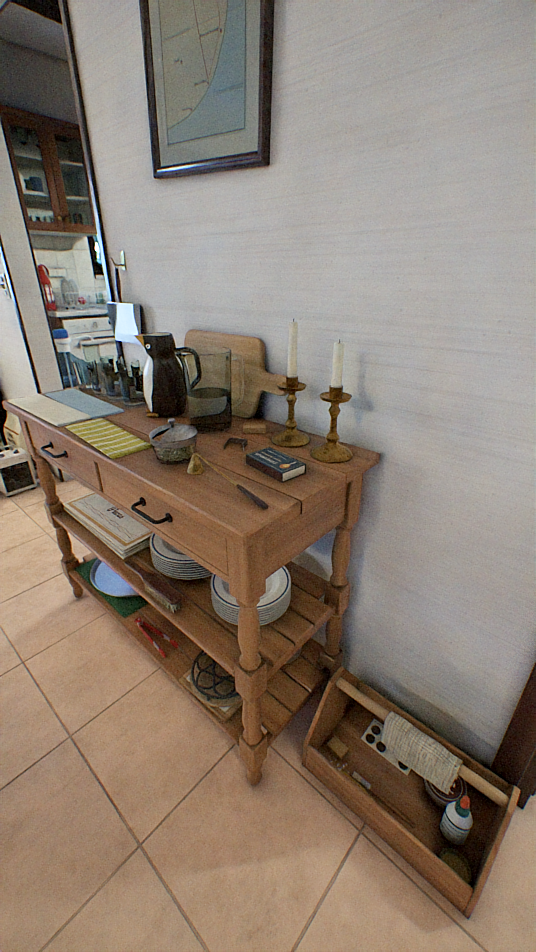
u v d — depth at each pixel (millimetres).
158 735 1119
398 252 735
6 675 1288
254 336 1039
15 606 1556
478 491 782
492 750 966
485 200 624
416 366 782
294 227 859
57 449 1140
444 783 872
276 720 1005
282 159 826
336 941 772
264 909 811
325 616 996
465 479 791
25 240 1984
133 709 1186
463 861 865
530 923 793
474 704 957
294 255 882
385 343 809
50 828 931
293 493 717
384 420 868
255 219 918
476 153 612
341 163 750
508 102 569
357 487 900
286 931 784
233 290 1035
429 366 765
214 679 1057
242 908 813
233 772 1035
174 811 960
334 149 750
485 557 817
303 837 915
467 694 961
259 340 1012
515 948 764
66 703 1203
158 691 1237
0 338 2410
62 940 775
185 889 838
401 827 854
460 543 843
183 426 836
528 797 937
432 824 929
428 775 898
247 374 1049
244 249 968
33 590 1635
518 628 820
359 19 656
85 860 880
